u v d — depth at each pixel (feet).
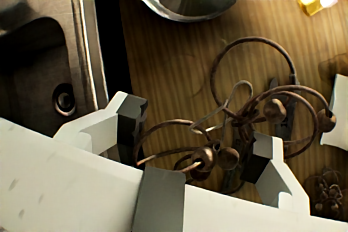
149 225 0.225
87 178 0.267
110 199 0.255
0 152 0.265
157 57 1.300
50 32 1.677
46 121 2.364
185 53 1.265
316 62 1.129
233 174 1.312
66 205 0.240
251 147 0.394
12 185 0.241
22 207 0.227
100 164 0.285
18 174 0.252
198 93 1.291
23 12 1.346
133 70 1.341
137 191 0.267
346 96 1.116
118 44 1.552
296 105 1.193
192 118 1.322
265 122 1.244
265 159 0.376
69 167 0.272
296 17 1.108
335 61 1.104
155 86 1.332
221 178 1.351
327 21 1.073
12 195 0.233
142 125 0.447
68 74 2.207
